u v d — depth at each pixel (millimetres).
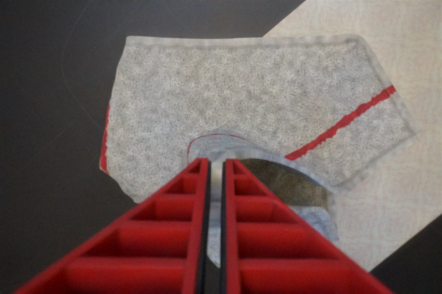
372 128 358
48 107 360
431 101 361
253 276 70
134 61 345
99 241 74
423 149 364
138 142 347
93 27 355
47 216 367
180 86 353
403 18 355
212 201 113
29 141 362
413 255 375
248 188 106
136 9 354
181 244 82
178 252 82
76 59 357
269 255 84
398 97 356
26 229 368
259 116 349
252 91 354
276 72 353
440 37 357
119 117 347
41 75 357
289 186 359
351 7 353
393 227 369
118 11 354
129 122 348
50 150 363
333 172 341
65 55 356
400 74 358
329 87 341
